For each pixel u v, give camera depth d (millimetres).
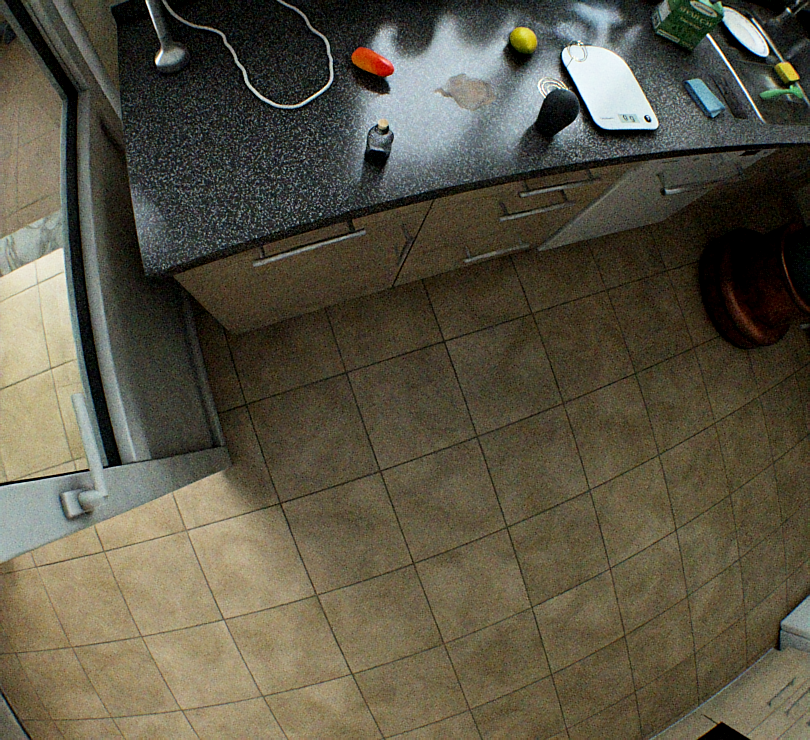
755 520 1755
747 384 1822
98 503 499
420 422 1624
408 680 1505
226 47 756
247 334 1589
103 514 567
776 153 1153
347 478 1573
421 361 1649
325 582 1521
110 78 913
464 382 1658
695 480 1732
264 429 1559
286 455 1558
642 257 1815
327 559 1532
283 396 1580
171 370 1222
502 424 1657
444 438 1627
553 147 806
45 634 1342
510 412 1666
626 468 1697
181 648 1422
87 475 559
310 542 1532
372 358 1630
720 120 891
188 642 1429
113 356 774
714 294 1729
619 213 1406
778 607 1729
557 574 1617
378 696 1484
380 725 1468
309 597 1508
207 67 747
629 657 1611
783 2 1026
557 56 842
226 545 1496
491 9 840
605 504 1670
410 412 1624
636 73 869
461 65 807
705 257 1804
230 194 723
